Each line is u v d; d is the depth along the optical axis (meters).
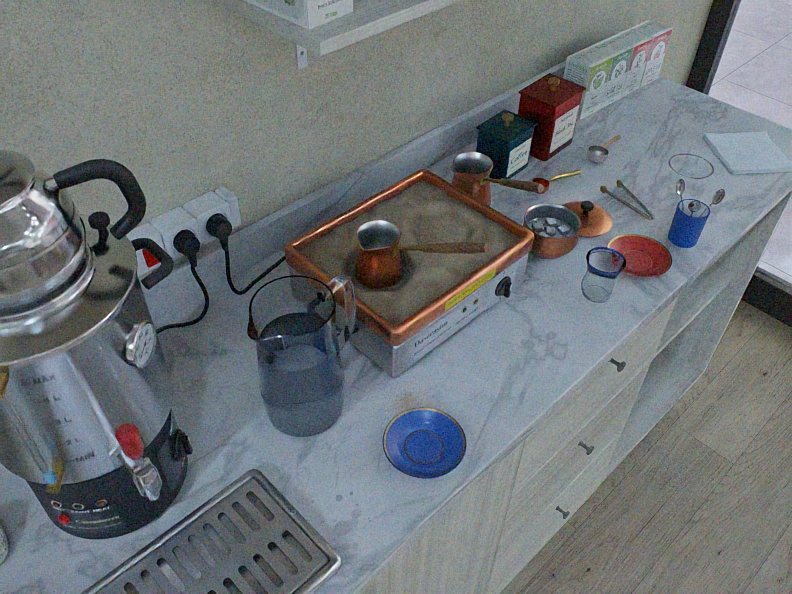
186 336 1.096
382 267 1.025
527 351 1.086
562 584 1.739
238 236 1.160
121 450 0.732
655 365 2.075
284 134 1.134
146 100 0.929
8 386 0.625
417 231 1.145
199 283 1.086
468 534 1.156
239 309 1.139
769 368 2.244
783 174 1.437
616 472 1.966
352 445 0.961
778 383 2.201
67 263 0.623
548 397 1.024
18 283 0.593
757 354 2.285
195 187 1.062
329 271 1.055
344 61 1.144
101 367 0.665
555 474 1.379
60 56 0.821
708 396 2.160
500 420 0.994
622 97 1.648
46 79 0.823
